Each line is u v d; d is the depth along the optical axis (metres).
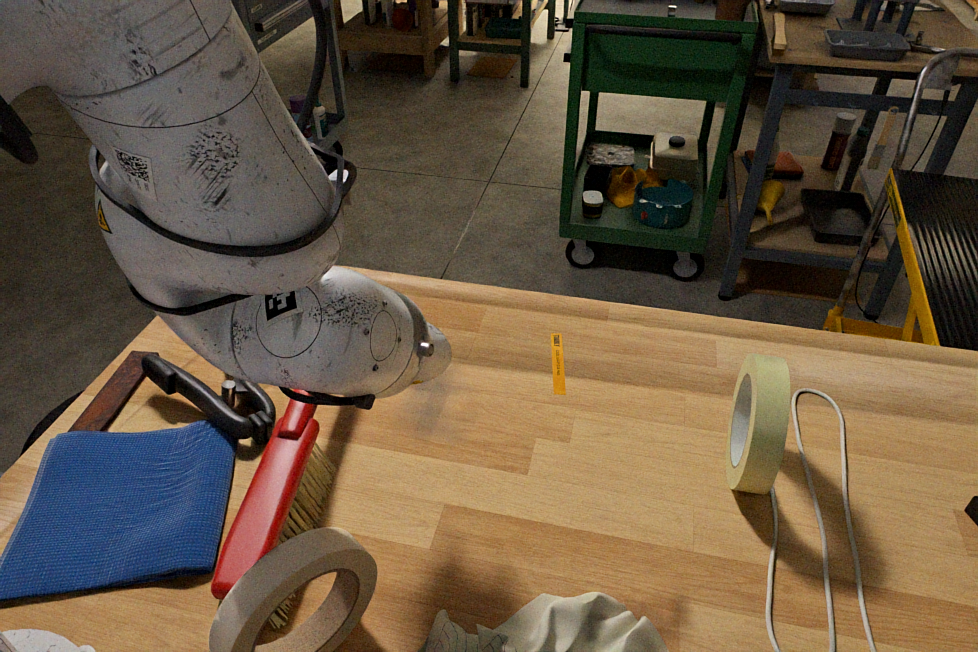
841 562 0.548
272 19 2.256
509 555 0.554
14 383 2.010
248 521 0.509
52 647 0.422
